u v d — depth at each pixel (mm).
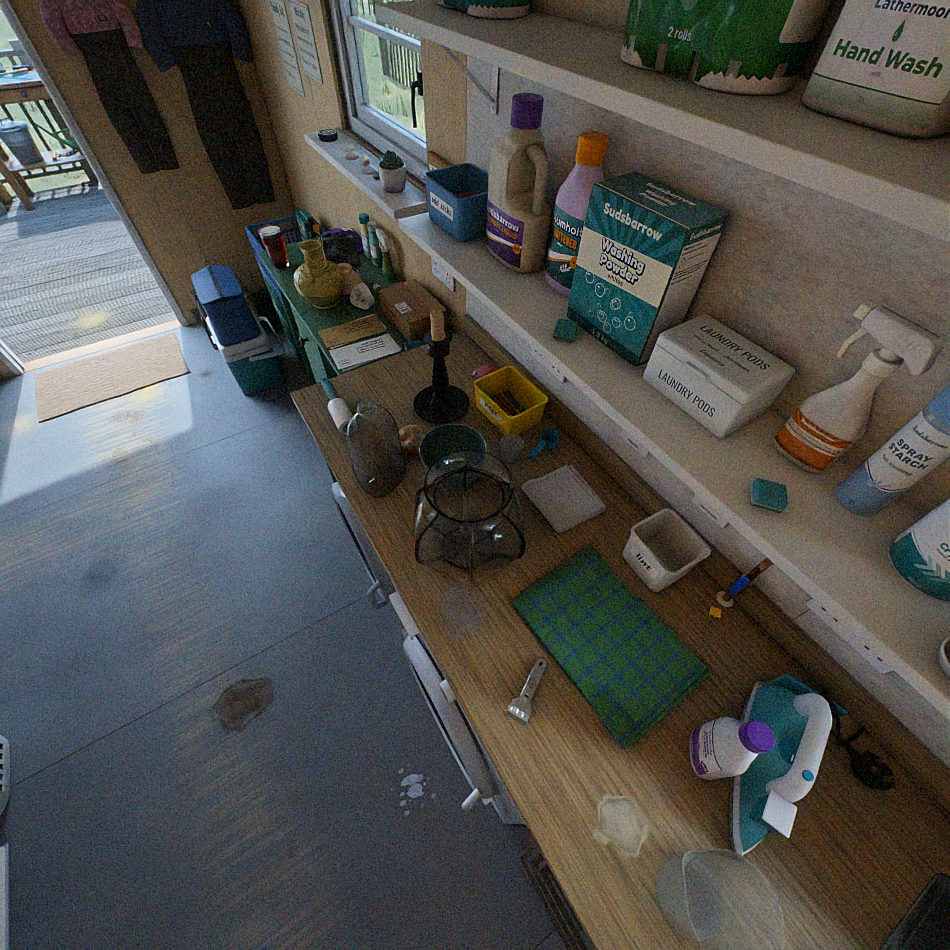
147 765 1548
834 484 649
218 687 1699
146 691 1689
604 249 743
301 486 2265
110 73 2086
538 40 658
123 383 2707
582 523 1085
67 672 1727
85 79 2110
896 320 510
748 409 665
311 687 1702
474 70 1004
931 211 340
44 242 3754
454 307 1570
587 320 848
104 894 1351
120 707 1655
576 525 1081
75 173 4599
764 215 633
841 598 545
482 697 852
